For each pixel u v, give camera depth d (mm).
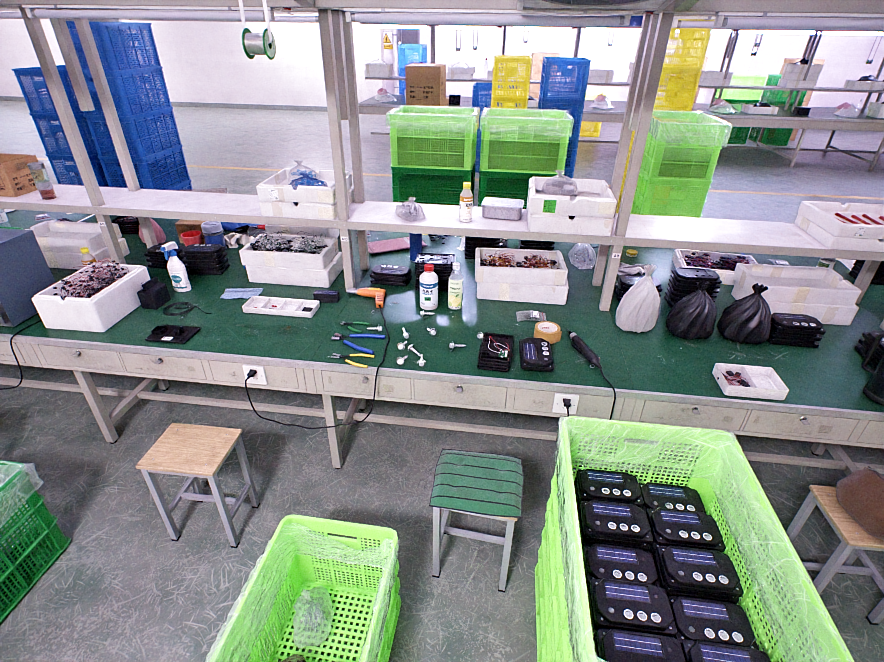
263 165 7631
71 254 2497
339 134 1990
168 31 12124
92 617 1783
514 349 1960
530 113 4246
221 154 8248
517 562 1989
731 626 1200
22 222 3137
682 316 1990
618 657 1108
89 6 1744
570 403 1759
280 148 8716
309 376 1898
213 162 7757
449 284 2176
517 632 1758
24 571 1886
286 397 2857
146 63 4658
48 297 1976
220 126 10550
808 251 1974
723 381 1742
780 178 7353
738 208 6062
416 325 2109
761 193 6645
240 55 12193
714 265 2546
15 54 12900
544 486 2323
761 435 1763
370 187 6652
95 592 1862
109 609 1809
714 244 2009
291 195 2155
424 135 4052
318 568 1956
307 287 2404
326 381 1901
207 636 1733
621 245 2063
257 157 8093
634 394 1738
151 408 2760
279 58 12112
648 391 1740
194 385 2941
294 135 9781
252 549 2024
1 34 12683
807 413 1685
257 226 3052
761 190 6775
